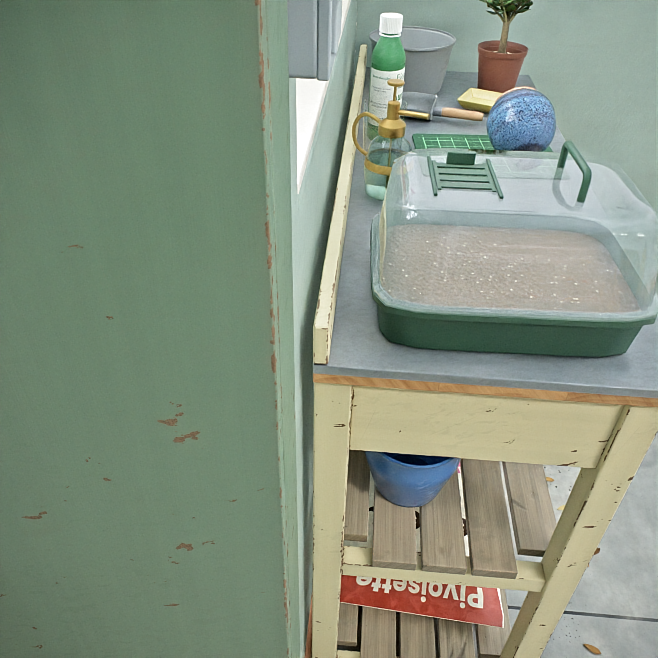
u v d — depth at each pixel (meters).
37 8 0.263
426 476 0.867
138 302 0.358
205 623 0.598
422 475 0.865
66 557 0.542
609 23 1.401
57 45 0.271
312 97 0.703
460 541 0.905
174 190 0.311
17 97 0.287
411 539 0.906
